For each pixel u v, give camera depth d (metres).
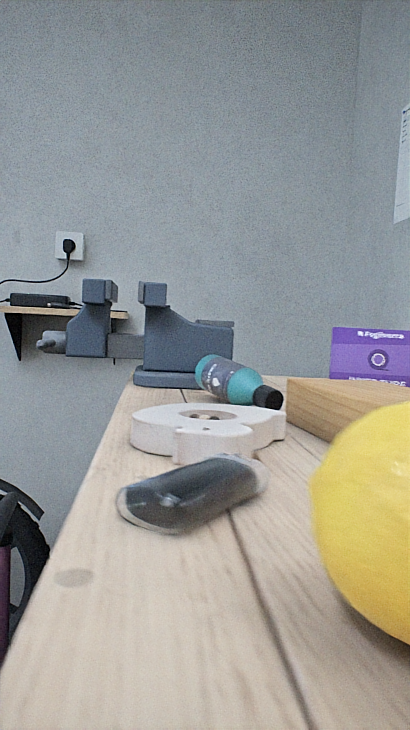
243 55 1.709
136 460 0.312
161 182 1.719
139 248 1.731
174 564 0.181
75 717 0.110
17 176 1.675
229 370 0.528
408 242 1.344
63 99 1.668
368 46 1.666
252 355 1.798
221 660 0.131
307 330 1.809
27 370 1.730
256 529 0.216
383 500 0.122
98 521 0.216
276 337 1.801
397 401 0.344
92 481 0.268
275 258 1.777
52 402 1.747
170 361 0.686
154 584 0.167
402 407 0.141
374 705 0.118
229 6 1.692
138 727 0.108
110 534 0.203
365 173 1.646
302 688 0.123
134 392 0.600
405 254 1.358
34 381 1.735
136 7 1.665
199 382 0.572
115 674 0.124
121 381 1.763
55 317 1.724
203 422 0.333
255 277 1.776
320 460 0.336
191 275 1.755
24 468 1.757
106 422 1.770
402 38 1.429
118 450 0.333
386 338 0.591
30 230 1.693
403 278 1.363
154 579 0.170
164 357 0.684
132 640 0.137
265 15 1.705
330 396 0.384
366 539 0.124
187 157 1.720
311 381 0.445
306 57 1.729
